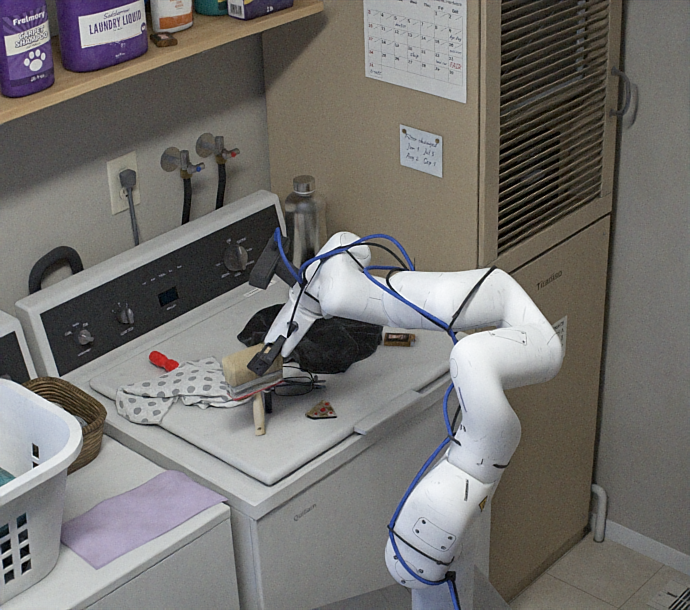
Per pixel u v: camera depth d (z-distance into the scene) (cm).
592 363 326.7
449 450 190.8
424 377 256.8
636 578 342.9
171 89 281.7
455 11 254.1
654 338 322.6
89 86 229.8
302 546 242.4
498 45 256.4
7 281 264.6
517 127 291.1
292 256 280.1
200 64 285.7
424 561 189.0
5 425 219.8
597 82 288.8
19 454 219.7
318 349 265.3
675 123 295.2
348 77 280.8
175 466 240.3
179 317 281.8
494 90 259.9
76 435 204.4
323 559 248.8
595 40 284.2
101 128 270.8
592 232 306.7
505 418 181.0
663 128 297.9
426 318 190.0
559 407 320.8
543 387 311.7
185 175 284.7
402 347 266.5
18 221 262.1
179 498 229.0
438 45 260.4
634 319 324.6
